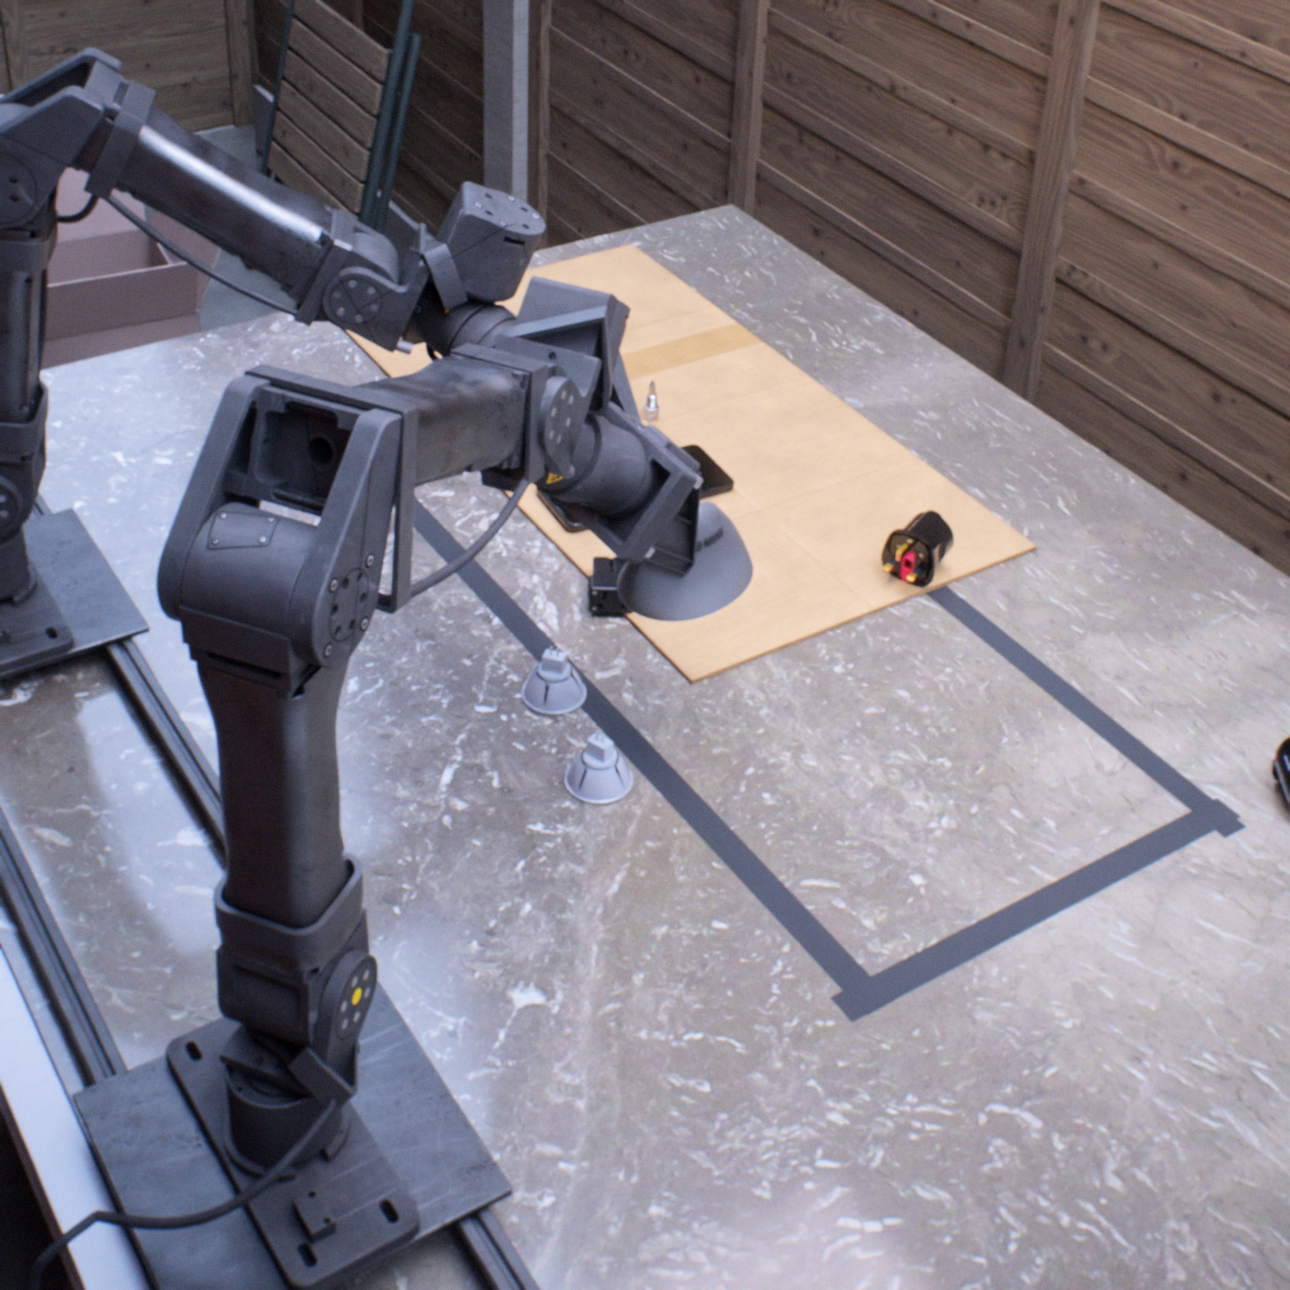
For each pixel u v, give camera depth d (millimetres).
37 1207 1899
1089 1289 1044
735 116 2511
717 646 1511
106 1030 1138
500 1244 1028
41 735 1389
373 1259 1008
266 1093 1025
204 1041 1115
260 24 4003
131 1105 1086
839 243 2405
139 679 1423
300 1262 995
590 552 1614
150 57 3734
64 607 1478
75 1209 1059
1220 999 1228
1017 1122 1137
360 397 908
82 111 1248
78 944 1220
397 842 1313
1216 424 1925
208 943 1226
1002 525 1680
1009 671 1510
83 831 1307
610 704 1450
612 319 1190
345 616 890
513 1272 1015
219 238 1325
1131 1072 1174
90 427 1753
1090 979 1237
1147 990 1231
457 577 1581
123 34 3680
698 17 2559
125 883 1268
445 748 1398
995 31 2065
